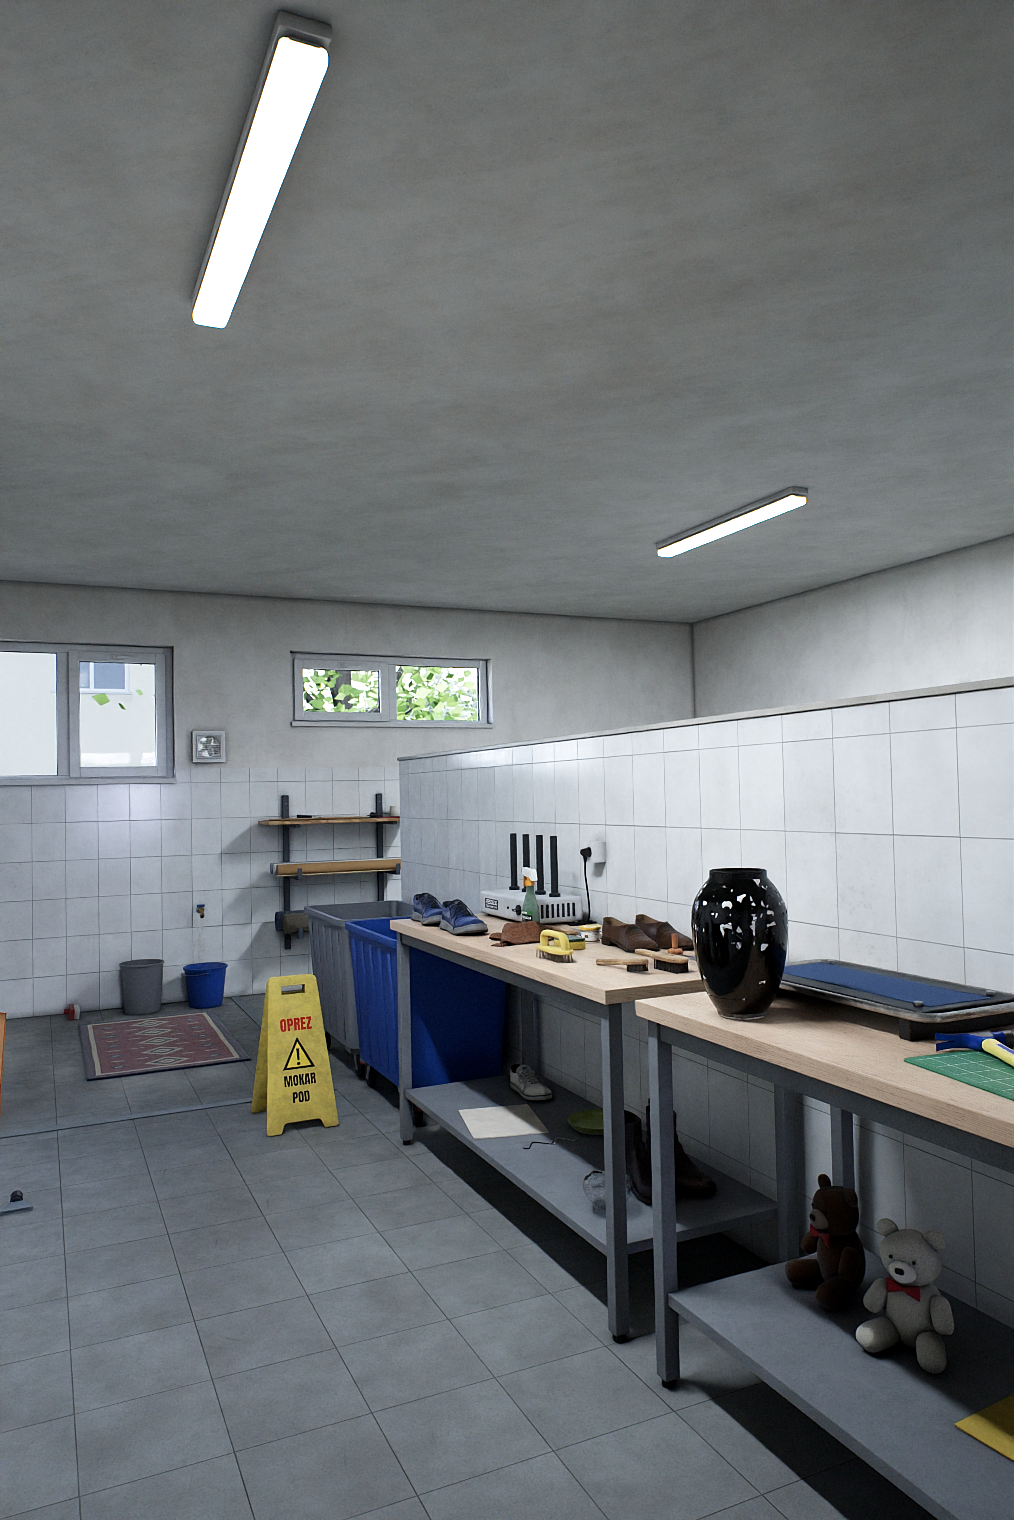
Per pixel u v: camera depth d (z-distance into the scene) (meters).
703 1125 3.226
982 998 2.047
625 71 2.065
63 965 6.677
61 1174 3.769
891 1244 2.081
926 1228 2.416
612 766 3.720
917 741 2.430
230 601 7.216
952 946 2.342
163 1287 2.874
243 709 7.227
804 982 2.262
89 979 6.740
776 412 3.952
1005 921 2.213
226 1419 2.254
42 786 6.663
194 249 2.696
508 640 8.125
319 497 4.938
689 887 3.286
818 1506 1.941
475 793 4.885
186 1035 5.941
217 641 7.168
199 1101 4.648
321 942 5.329
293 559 6.202
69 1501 2.000
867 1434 1.808
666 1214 2.340
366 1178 3.664
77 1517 1.955
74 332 3.155
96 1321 2.693
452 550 6.061
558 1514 1.935
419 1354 2.500
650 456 4.439
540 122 2.216
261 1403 2.311
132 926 6.865
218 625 7.175
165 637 7.021
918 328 3.253
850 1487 1.992
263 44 1.970
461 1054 4.304
